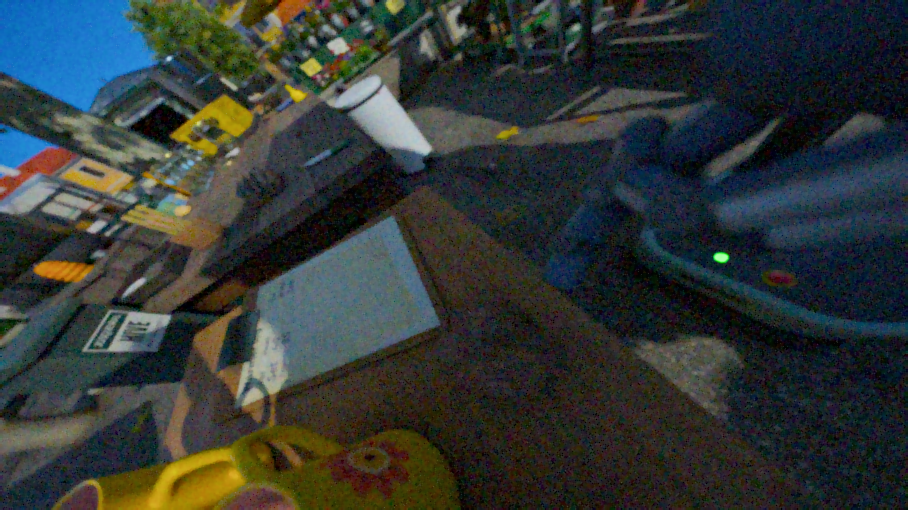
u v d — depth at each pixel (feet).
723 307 2.034
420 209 1.039
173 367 1.397
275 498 0.405
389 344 0.714
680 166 0.276
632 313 2.575
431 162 6.030
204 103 4.878
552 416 0.475
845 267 1.548
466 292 0.714
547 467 0.440
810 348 1.714
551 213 3.715
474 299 0.690
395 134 5.115
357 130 1.507
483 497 0.455
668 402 0.419
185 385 1.084
